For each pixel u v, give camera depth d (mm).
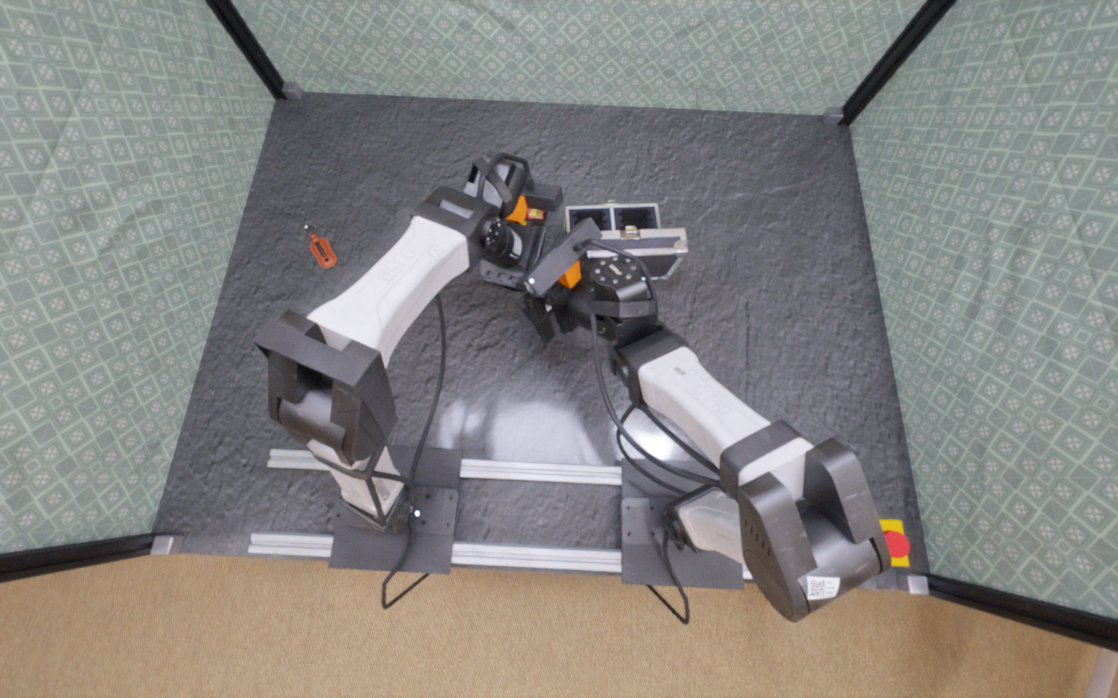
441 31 866
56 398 593
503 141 984
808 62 891
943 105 758
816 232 923
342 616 1366
